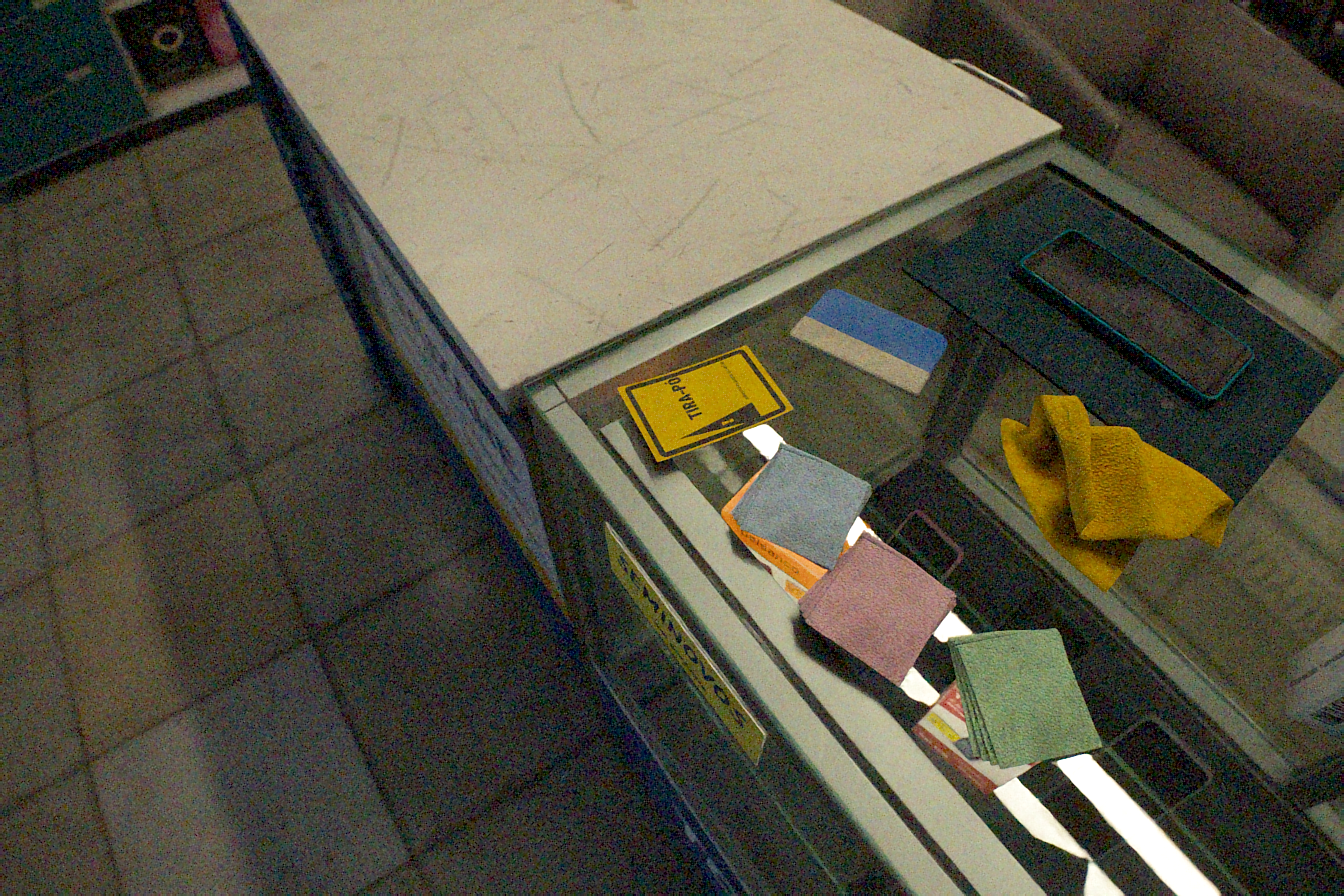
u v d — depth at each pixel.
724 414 0.435
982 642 0.347
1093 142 1.170
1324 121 1.289
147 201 2.132
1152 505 0.362
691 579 0.378
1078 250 0.520
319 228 1.277
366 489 1.513
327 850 1.096
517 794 1.164
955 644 0.348
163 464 1.536
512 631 1.335
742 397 0.443
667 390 0.445
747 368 0.457
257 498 1.491
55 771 1.130
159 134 2.367
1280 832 0.686
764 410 0.436
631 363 0.470
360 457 1.562
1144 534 0.362
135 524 1.441
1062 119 1.232
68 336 1.772
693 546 0.391
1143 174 1.437
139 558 1.394
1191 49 1.509
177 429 1.595
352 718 1.227
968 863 0.299
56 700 1.207
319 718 1.224
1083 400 0.445
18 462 1.525
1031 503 0.381
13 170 2.074
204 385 1.677
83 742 1.167
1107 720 0.766
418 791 1.160
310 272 1.926
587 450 0.427
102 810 1.100
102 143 2.262
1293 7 2.872
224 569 1.389
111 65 2.083
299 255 1.969
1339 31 3.428
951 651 0.348
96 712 1.201
